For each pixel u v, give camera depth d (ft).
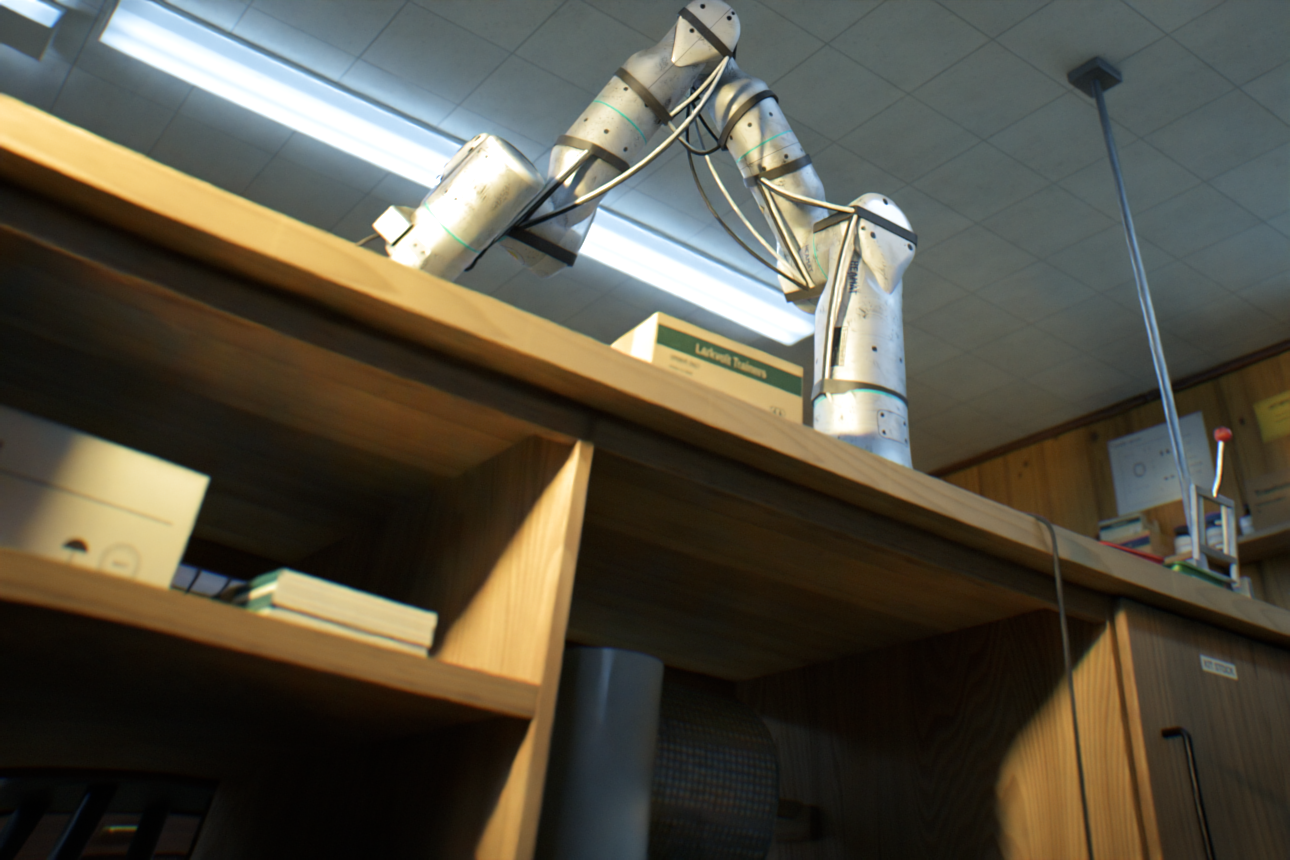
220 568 4.705
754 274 11.998
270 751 3.749
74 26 9.506
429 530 3.895
